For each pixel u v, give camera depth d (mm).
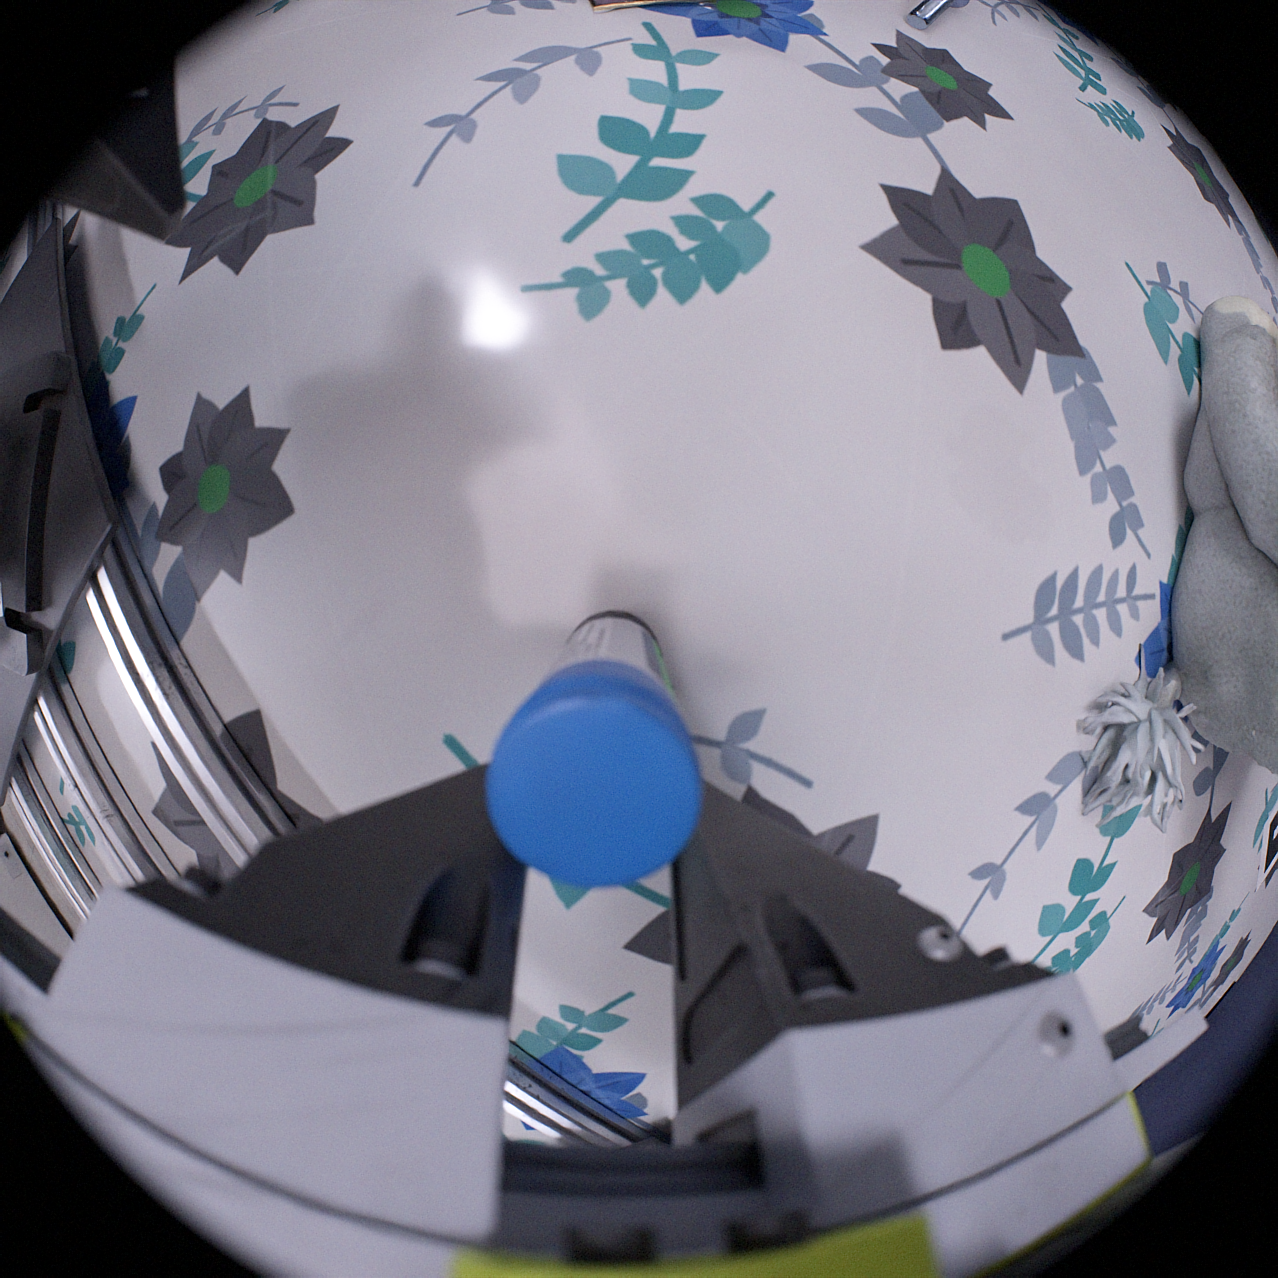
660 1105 183
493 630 153
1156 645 162
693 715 158
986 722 162
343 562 148
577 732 61
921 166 134
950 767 164
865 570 154
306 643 151
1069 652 160
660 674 92
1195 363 145
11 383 94
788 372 145
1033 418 148
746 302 142
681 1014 67
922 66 123
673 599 153
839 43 122
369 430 143
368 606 151
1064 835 171
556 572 151
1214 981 213
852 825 165
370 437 144
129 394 134
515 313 140
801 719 159
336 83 118
